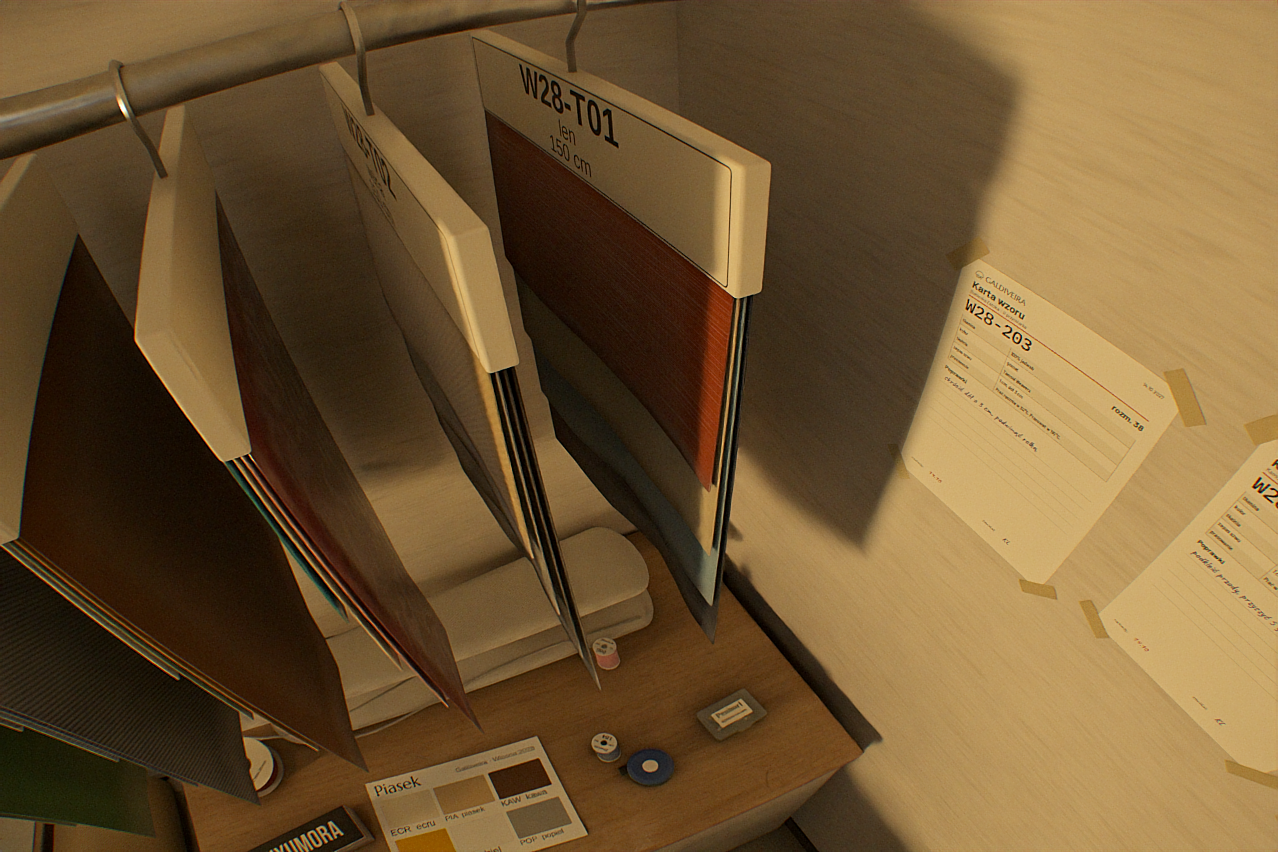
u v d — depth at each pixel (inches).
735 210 10.00
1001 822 24.10
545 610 32.03
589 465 27.07
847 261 19.18
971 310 15.91
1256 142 8.41
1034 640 18.69
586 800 29.36
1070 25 10.00
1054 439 15.28
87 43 13.27
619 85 21.14
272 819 27.99
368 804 28.93
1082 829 19.35
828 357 22.21
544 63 13.54
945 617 22.50
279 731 30.81
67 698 12.35
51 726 11.53
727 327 11.86
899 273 17.56
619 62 20.50
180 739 16.28
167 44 14.19
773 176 20.19
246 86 16.06
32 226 12.11
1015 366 15.45
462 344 11.26
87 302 14.49
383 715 31.76
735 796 29.32
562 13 11.67
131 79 8.99
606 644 33.11
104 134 15.00
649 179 11.83
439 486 31.23
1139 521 13.86
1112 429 13.64
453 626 31.42
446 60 18.16
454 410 16.91
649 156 11.44
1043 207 12.76
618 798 29.42
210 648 13.45
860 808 38.71
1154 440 12.73
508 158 18.06
